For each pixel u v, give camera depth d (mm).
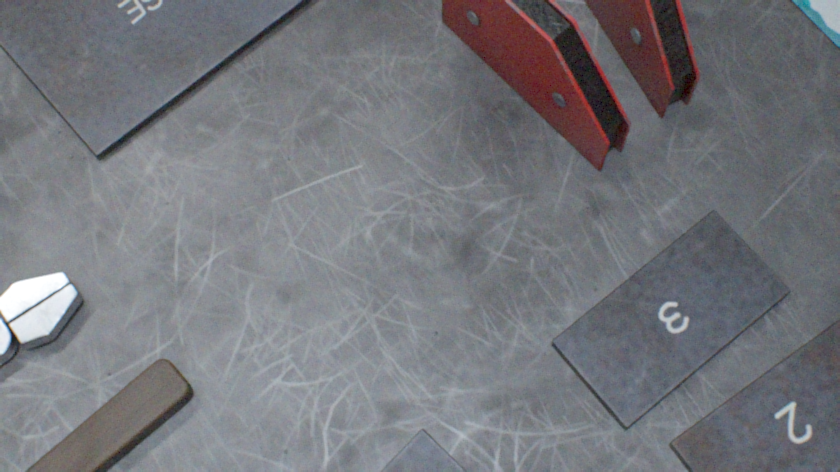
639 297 616
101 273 629
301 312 622
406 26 672
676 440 594
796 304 621
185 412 607
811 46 666
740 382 609
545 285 625
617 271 627
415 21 672
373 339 617
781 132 650
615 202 639
